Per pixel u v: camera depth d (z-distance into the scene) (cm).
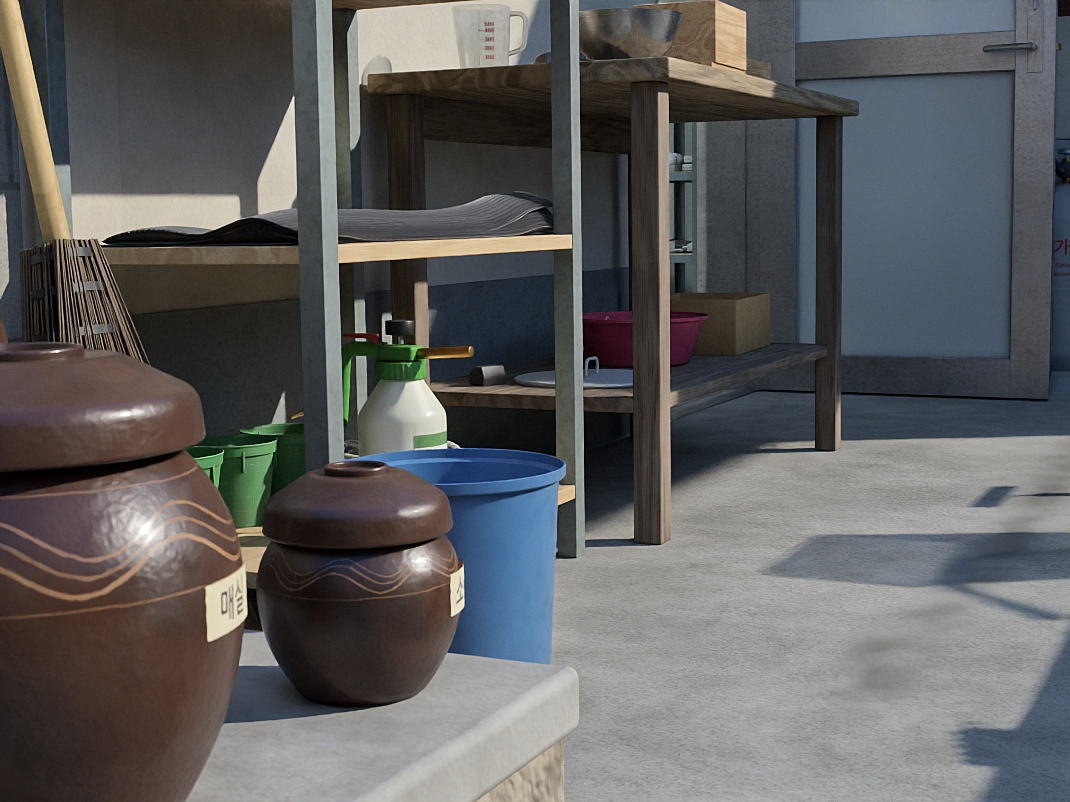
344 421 237.3
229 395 250.0
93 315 182.4
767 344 369.4
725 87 281.7
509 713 129.2
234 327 250.5
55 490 92.7
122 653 92.7
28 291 180.5
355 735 123.0
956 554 258.8
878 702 181.7
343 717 127.5
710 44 289.2
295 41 187.5
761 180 487.7
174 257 198.7
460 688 134.9
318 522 125.9
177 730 97.1
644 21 263.5
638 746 168.2
